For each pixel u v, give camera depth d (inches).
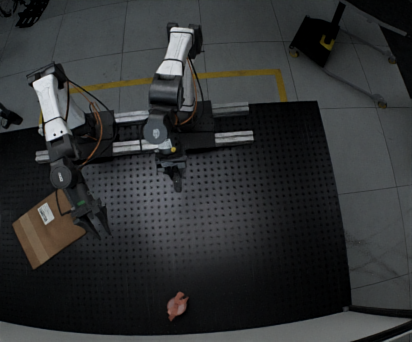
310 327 35.28
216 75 89.61
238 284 43.38
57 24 98.47
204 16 97.26
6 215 46.41
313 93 87.84
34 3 100.35
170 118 29.64
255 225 46.02
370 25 97.59
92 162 49.24
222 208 47.28
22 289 42.58
